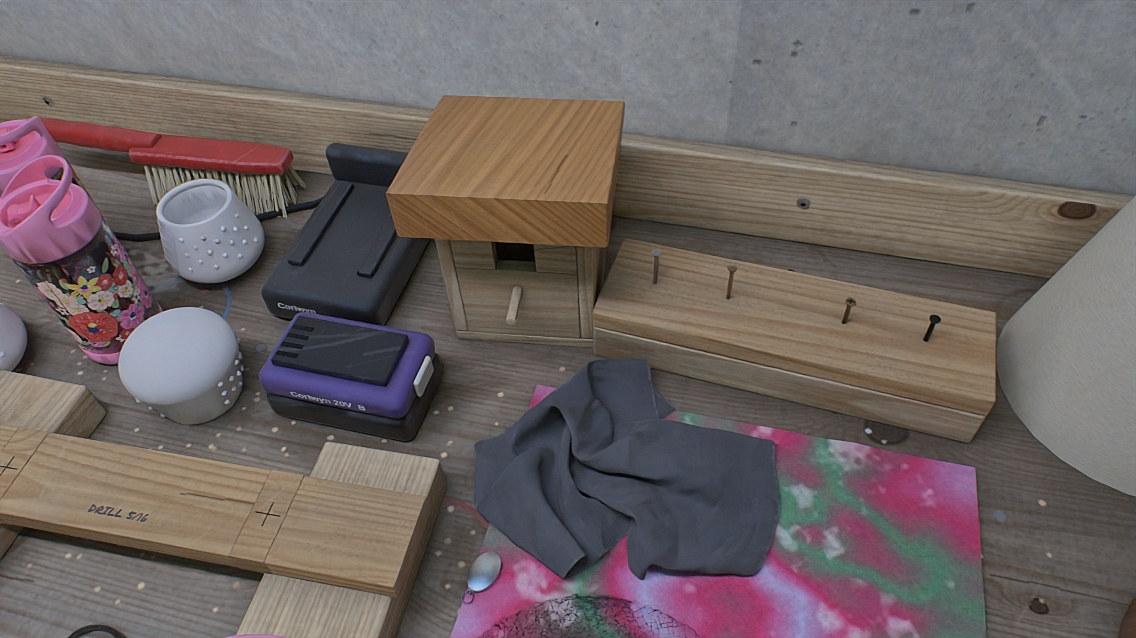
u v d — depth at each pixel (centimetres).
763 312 64.3
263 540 53.3
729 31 65.3
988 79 62.9
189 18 78.2
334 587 53.0
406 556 52.6
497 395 67.1
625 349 67.3
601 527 57.5
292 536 53.4
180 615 56.1
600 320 65.6
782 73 66.9
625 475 60.7
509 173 56.7
